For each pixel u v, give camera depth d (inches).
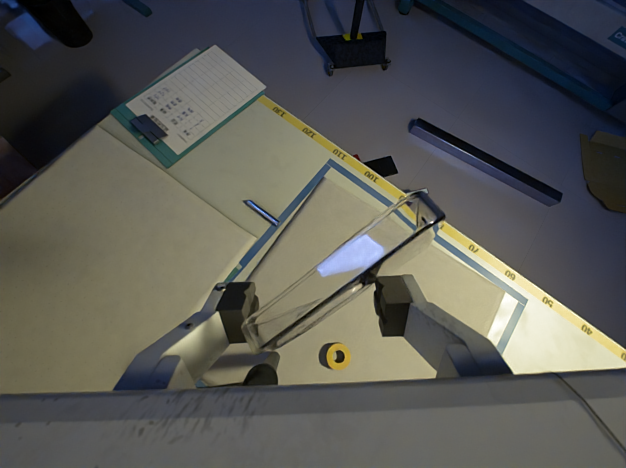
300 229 22.10
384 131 63.28
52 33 65.12
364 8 75.23
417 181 59.94
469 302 21.31
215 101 25.13
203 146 23.80
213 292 3.62
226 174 23.16
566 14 54.58
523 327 21.08
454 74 70.24
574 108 69.82
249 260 21.11
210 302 3.44
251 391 2.06
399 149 62.09
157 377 2.46
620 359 20.86
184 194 22.01
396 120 64.47
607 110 63.05
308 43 69.81
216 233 21.21
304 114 63.10
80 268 19.74
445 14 69.23
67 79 61.46
